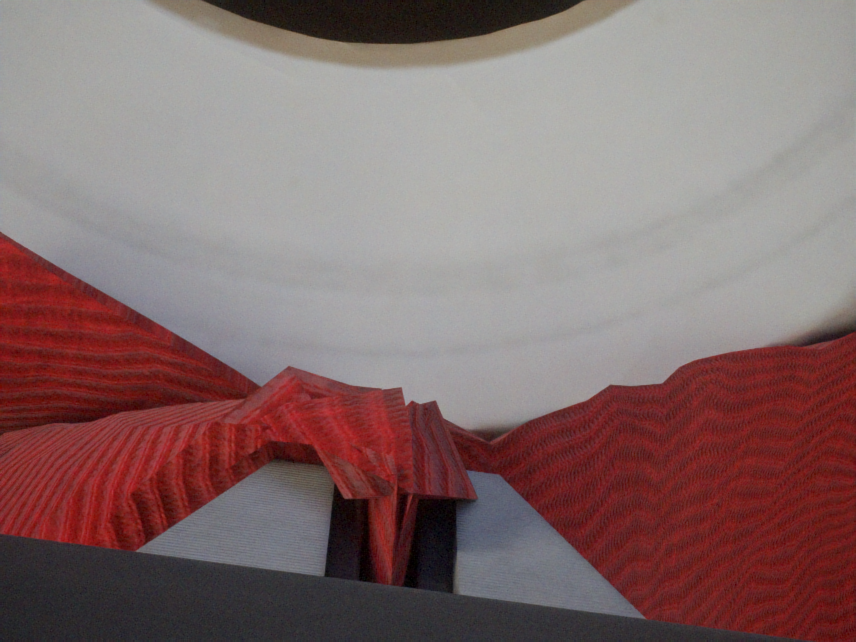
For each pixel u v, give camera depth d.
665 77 0.203
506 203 0.197
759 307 0.196
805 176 0.200
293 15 0.324
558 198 0.198
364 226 0.196
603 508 0.156
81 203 0.195
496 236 0.196
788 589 0.213
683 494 0.177
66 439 0.149
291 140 0.198
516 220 0.197
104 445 0.138
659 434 0.167
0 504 0.148
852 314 0.203
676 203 0.198
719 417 0.180
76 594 0.061
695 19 0.205
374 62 0.202
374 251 0.195
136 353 0.176
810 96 0.203
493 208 0.197
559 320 0.194
